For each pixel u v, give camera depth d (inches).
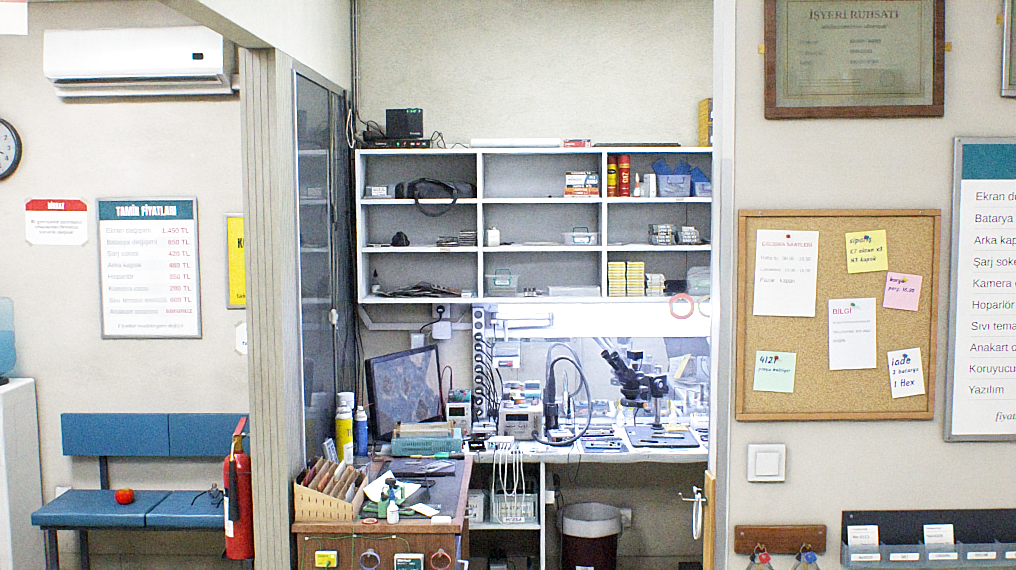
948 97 80.28
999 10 79.55
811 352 82.04
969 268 81.08
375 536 127.64
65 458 185.20
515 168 178.52
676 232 173.81
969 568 83.98
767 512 83.78
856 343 81.81
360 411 158.61
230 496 128.38
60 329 182.88
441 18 176.46
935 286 81.13
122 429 180.10
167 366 183.21
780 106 80.39
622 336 180.21
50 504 173.13
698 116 176.51
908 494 83.45
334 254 160.70
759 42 80.12
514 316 178.63
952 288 81.27
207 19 102.20
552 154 178.20
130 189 180.22
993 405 82.12
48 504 173.13
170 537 186.31
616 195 172.37
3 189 180.59
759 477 83.03
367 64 177.43
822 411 82.49
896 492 83.45
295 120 131.34
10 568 172.82
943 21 79.14
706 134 169.45
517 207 179.17
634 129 177.76
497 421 178.90
